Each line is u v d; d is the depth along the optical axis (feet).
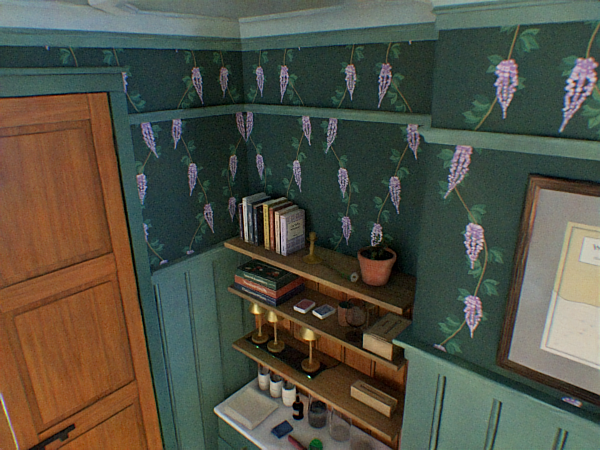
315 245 6.753
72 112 4.936
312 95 6.049
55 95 4.770
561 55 3.049
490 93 3.436
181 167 6.364
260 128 6.919
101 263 5.609
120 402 6.295
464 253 3.947
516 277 3.606
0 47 4.364
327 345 7.226
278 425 7.147
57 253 5.161
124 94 5.370
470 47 3.444
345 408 6.087
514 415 4.035
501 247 3.704
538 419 3.886
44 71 4.583
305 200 6.676
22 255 4.865
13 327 4.980
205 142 6.597
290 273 6.714
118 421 6.352
